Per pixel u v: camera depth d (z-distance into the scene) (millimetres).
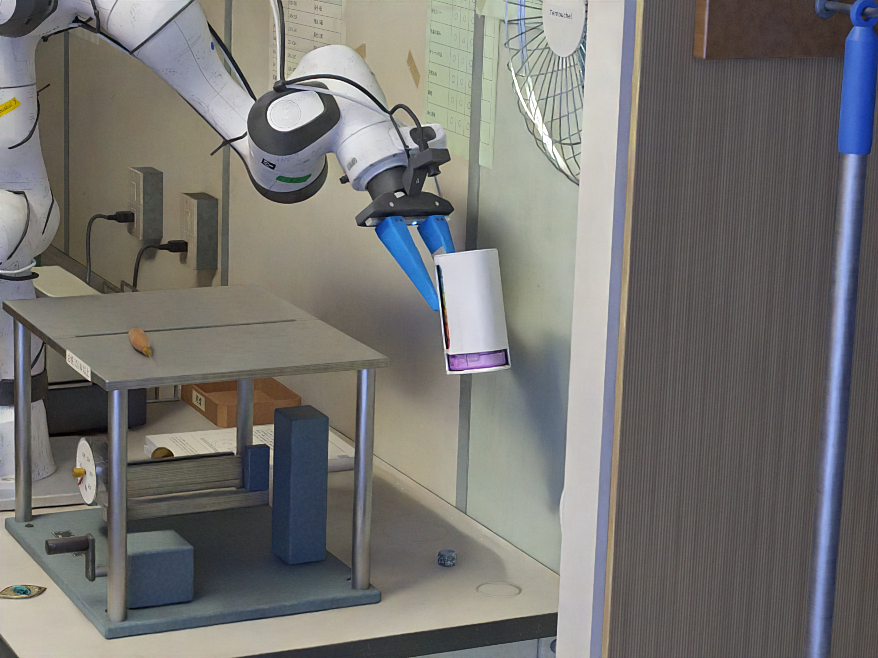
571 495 2028
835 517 1976
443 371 3076
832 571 1988
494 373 2940
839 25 1947
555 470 2808
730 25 1899
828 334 1948
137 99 4159
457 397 3043
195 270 3940
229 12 3702
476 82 2925
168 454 2808
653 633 2027
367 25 3222
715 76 1927
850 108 1895
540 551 2859
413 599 2700
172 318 2770
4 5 2817
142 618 2563
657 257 1942
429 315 3104
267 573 2725
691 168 1937
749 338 2003
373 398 2631
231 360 2576
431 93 3047
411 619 2635
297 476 2732
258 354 2608
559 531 2810
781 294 2007
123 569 2537
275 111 2755
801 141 1981
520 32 2387
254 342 2664
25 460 2862
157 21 2798
